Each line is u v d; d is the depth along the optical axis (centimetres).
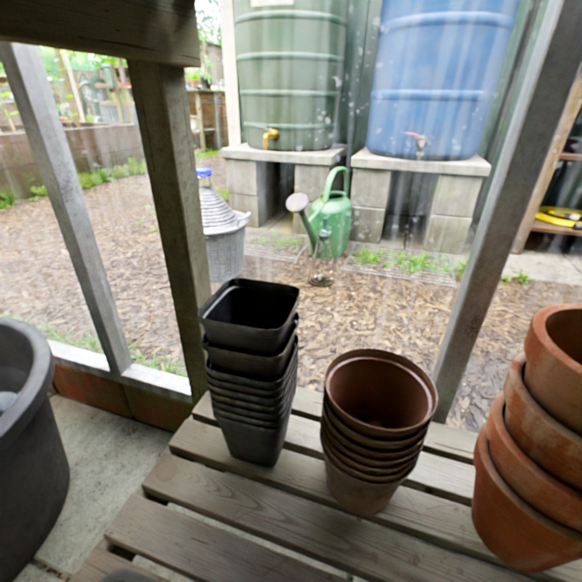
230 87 228.3
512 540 31.4
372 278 150.4
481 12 129.0
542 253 179.0
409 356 105.1
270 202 217.9
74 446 76.0
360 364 38.2
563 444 23.9
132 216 223.0
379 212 178.0
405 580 33.2
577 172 192.8
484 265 38.8
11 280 143.4
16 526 52.1
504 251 37.4
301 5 145.9
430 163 158.1
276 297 38.5
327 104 173.0
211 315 35.0
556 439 24.3
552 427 24.3
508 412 29.8
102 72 1399.2
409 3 135.3
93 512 64.0
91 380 80.6
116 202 251.9
